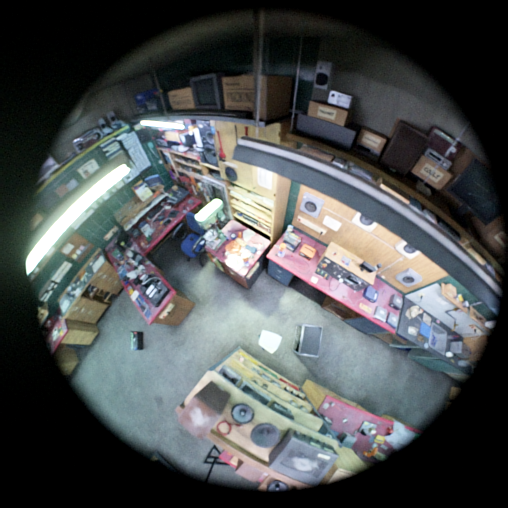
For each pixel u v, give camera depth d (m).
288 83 0.739
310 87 0.804
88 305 1.736
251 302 2.568
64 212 0.261
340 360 2.053
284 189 1.636
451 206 0.638
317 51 0.559
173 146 1.915
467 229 0.556
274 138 1.004
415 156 0.569
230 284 2.720
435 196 0.691
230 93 0.769
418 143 0.511
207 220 1.700
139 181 2.211
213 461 1.043
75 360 1.441
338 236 1.854
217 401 0.622
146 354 1.929
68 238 1.381
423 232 0.441
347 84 0.658
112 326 2.064
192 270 2.824
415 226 0.453
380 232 1.401
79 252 1.615
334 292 1.842
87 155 1.190
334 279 1.934
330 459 0.445
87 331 1.657
